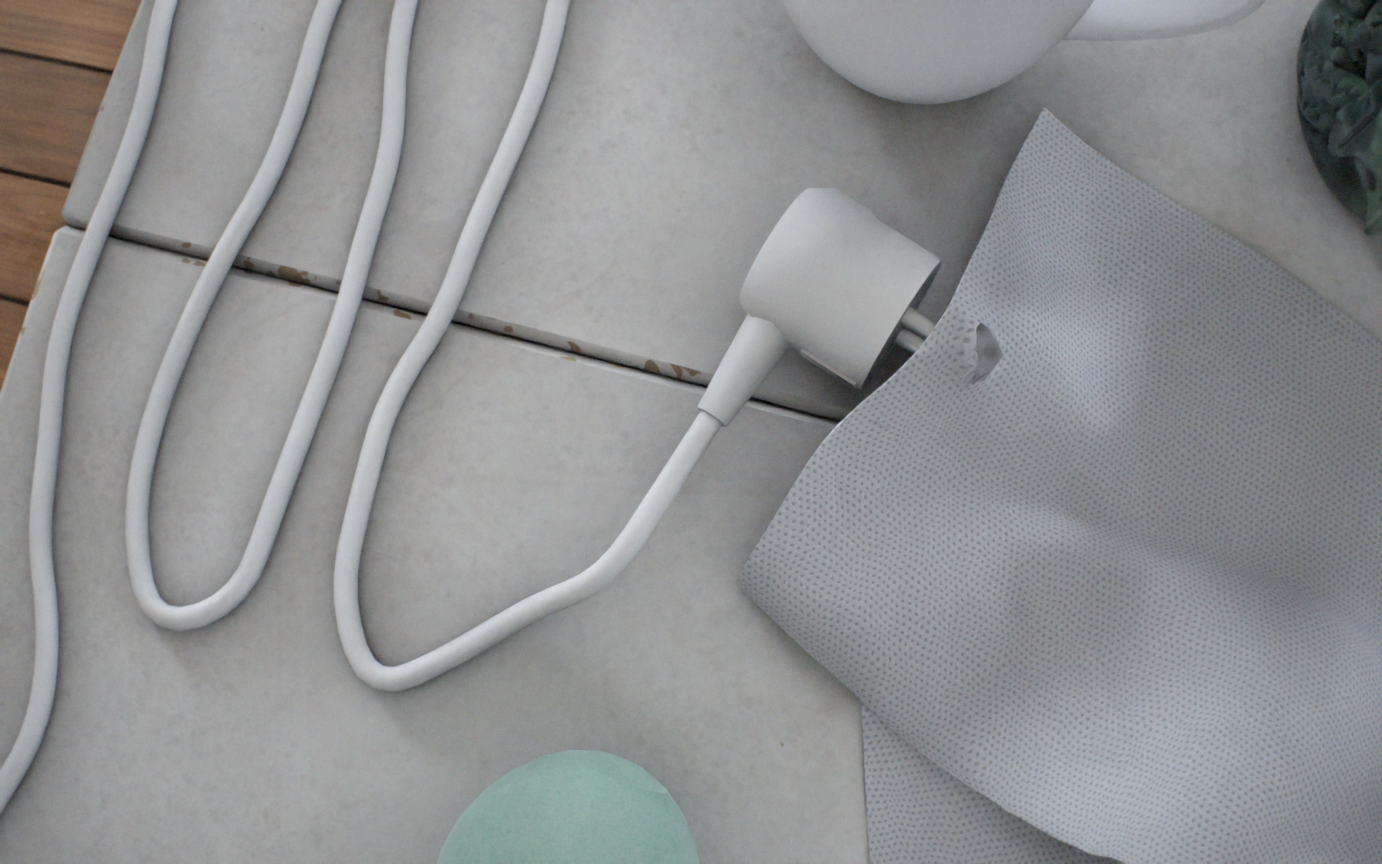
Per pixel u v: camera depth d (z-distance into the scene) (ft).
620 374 1.345
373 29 1.408
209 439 1.343
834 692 1.293
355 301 1.346
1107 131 1.374
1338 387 1.324
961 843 1.264
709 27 1.400
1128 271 1.341
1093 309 1.322
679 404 1.339
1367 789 1.200
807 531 1.255
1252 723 1.167
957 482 1.288
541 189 1.376
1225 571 1.263
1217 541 1.299
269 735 1.297
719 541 1.317
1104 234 1.344
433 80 1.398
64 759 1.296
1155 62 1.386
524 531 1.323
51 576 1.312
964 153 1.373
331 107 1.396
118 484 1.338
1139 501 1.307
